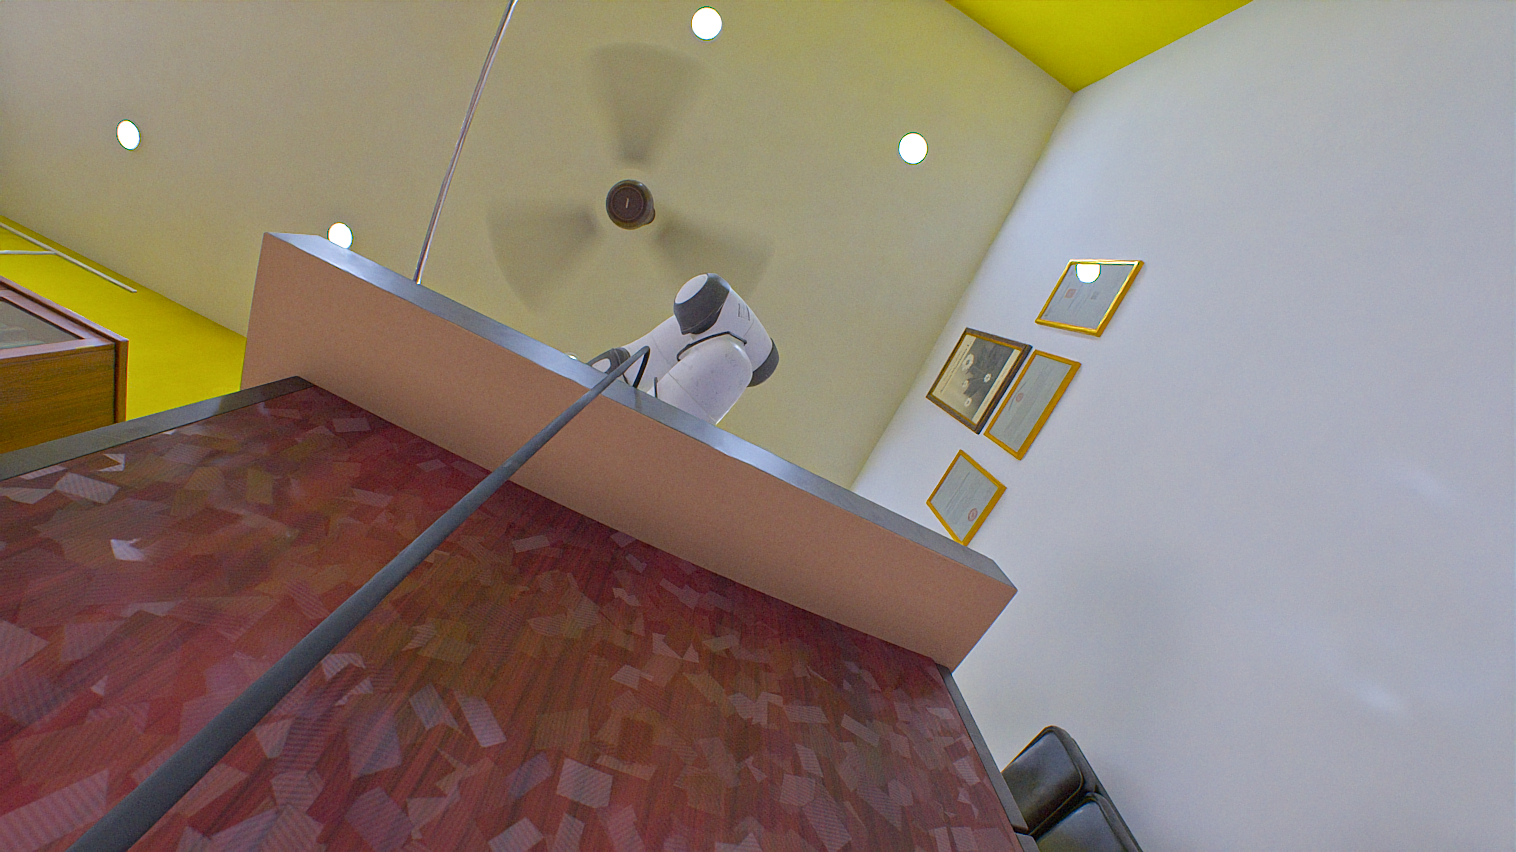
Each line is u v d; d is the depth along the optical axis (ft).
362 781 0.479
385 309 1.016
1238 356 2.946
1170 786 2.292
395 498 0.896
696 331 2.573
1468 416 1.747
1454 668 1.521
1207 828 2.049
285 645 0.557
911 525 1.340
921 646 1.334
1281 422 2.536
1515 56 1.914
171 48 6.022
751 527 1.200
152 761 0.390
